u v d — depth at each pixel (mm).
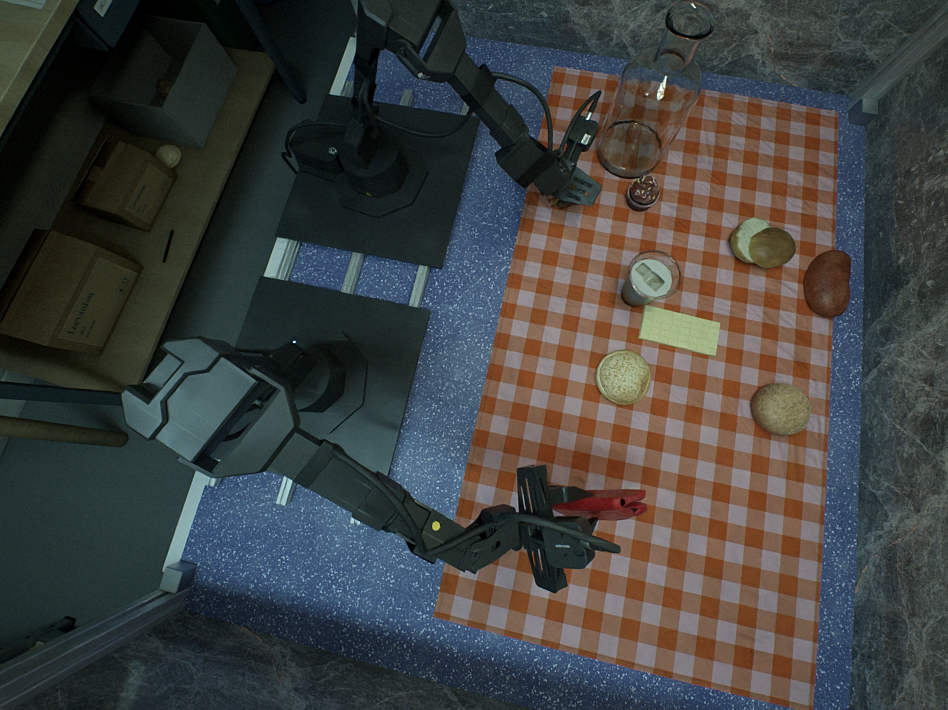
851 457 729
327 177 855
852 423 742
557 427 759
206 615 710
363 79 572
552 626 687
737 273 812
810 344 776
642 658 672
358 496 393
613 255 830
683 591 691
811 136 874
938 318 638
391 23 445
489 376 785
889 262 749
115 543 1455
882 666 609
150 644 608
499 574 708
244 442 349
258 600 713
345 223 839
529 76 935
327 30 1934
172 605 693
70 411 1569
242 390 344
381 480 399
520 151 602
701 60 897
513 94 925
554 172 638
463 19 927
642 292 719
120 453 1526
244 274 1669
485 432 762
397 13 448
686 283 811
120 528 1466
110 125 1596
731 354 777
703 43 859
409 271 839
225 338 1611
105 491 1497
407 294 828
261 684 582
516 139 586
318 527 736
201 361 336
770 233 782
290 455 369
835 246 818
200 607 714
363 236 831
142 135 1566
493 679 674
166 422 331
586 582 700
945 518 569
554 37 922
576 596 696
